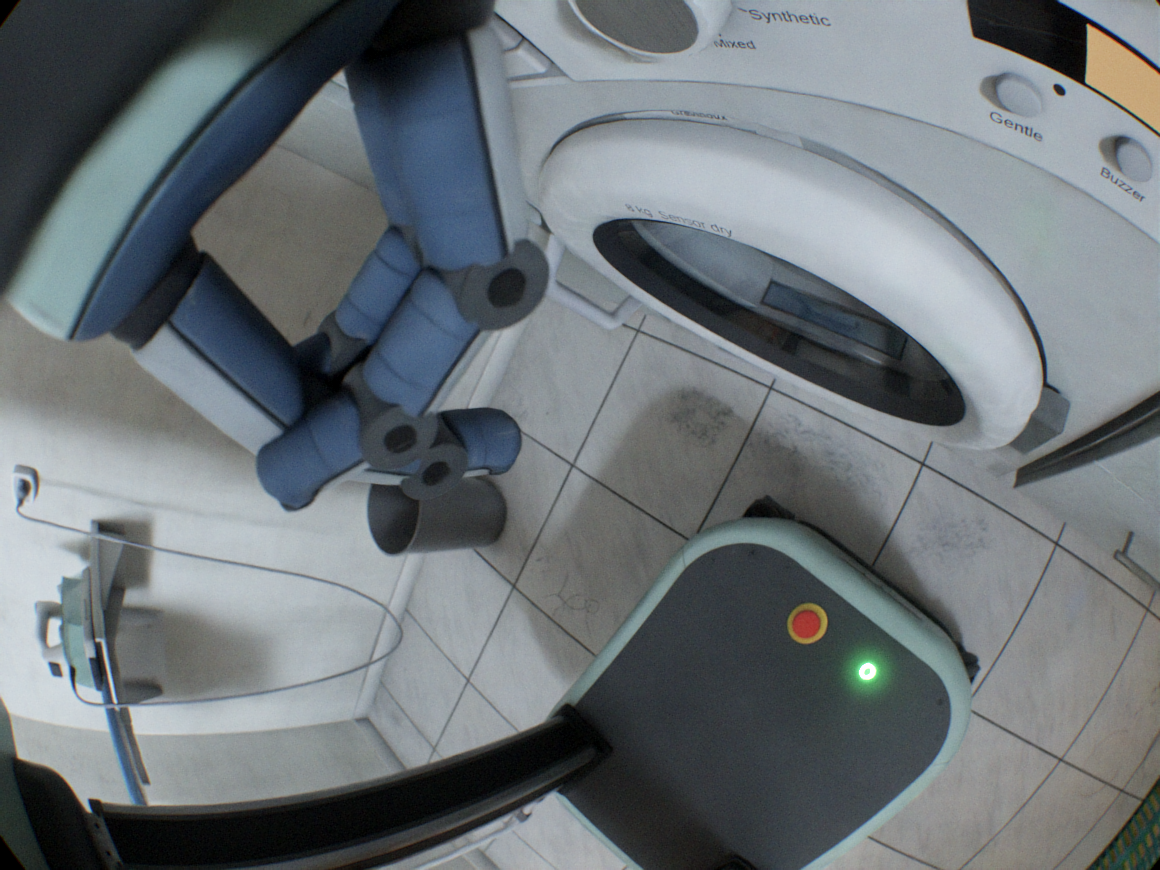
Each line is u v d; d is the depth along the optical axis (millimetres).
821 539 581
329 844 278
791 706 498
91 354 483
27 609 404
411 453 96
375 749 1223
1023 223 132
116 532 600
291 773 953
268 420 79
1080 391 202
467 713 1109
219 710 897
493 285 81
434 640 1207
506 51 209
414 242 91
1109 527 306
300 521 951
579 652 969
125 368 549
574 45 182
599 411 1038
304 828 278
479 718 1086
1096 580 439
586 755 588
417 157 61
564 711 655
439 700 1169
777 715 504
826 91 139
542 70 219
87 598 444
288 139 528
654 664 606
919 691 415
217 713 893
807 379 559
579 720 641
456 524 993
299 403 84
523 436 1139
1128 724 280
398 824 347
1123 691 323
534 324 1178
